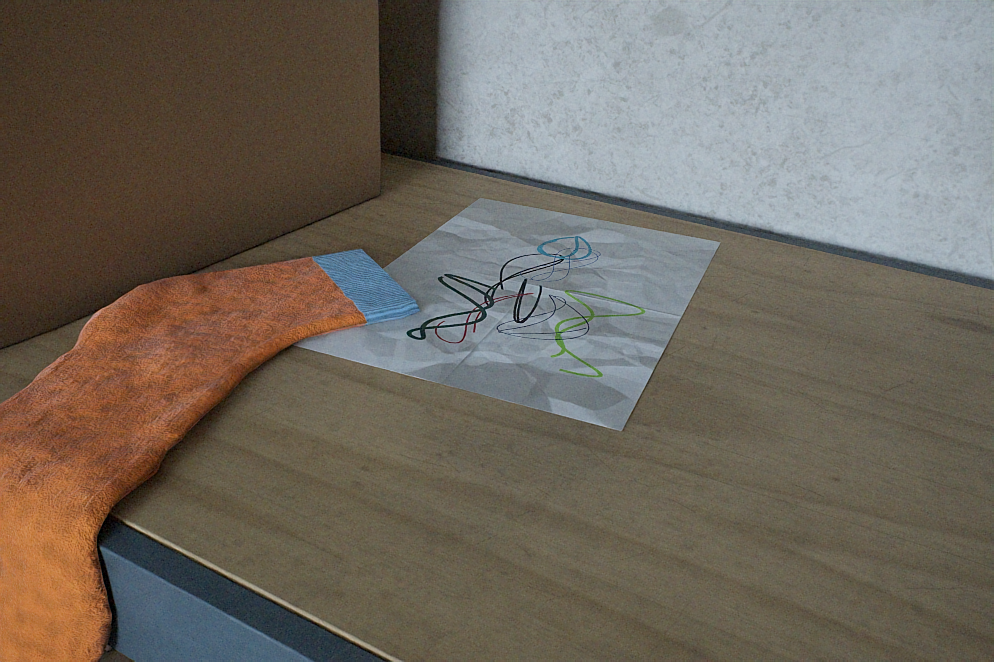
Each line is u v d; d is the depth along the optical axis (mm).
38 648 304
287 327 423
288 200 537
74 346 404
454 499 327
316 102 534
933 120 528
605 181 650
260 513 314
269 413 371
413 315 455
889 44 524
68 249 419
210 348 400
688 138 607
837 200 573
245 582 285
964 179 532
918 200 549
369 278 476
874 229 569
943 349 451
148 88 430
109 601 309
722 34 569
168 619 293
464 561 298
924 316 485
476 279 498
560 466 348
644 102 612
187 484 327
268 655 270
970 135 522
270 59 492
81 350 396
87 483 311
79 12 389
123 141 427
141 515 311
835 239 584
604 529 316
